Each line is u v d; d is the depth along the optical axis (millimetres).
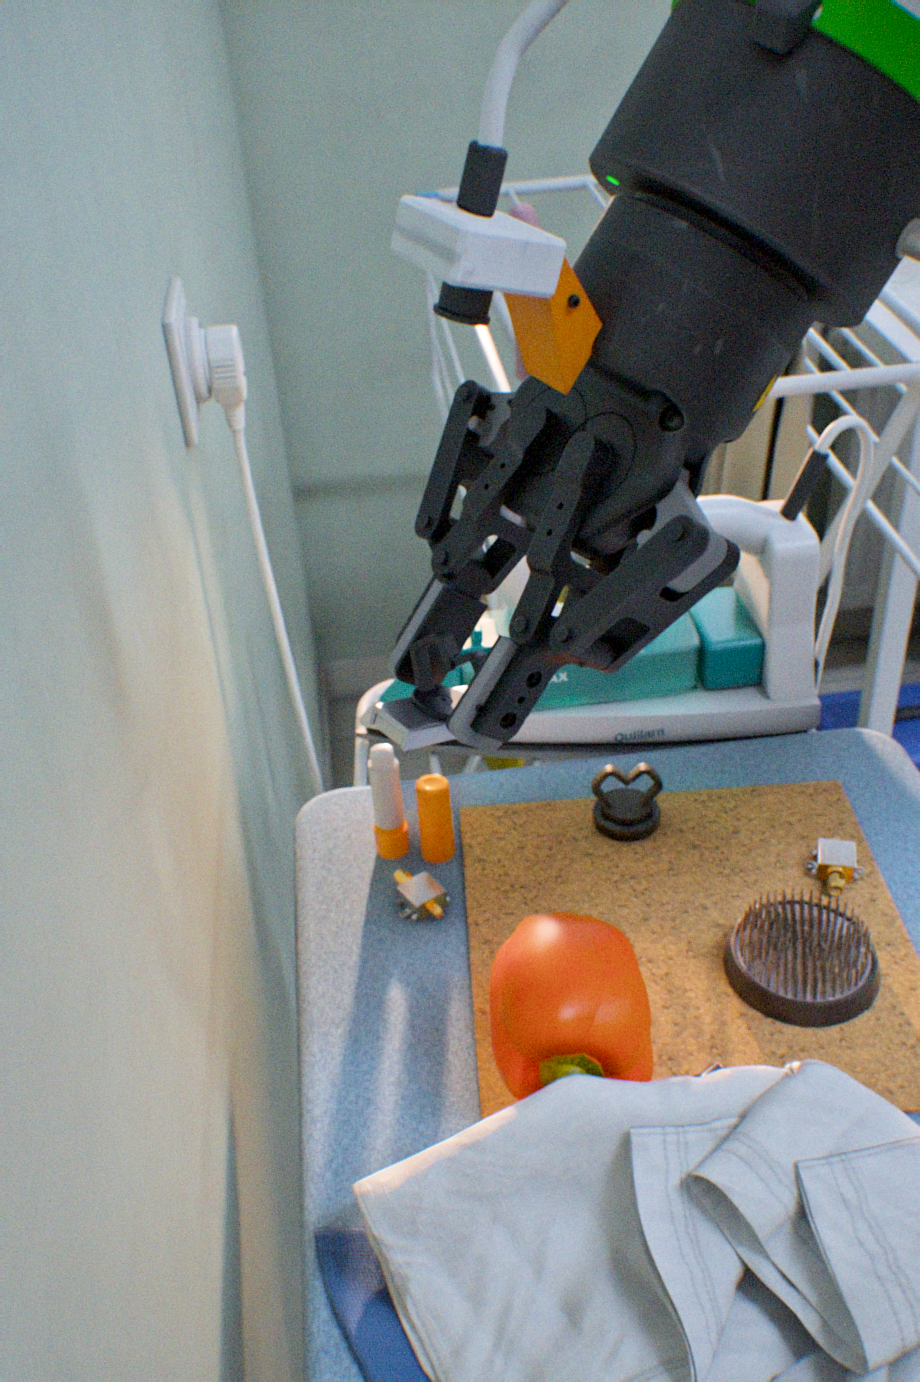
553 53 1788
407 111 1808
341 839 744
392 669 460
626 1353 480
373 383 2027
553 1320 500
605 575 426
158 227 796
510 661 424
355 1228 548
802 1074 523
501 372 1010
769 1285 493
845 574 2220
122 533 551
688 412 394
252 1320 661
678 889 693
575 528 410
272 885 1019
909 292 1595
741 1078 538
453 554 450
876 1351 457
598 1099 519
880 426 2057
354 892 709
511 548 459
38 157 475
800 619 792
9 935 329
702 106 368
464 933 680
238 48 1740
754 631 806
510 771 785
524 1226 520
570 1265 513
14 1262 305
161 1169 481
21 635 373
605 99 1829
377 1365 500
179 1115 528
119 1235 407
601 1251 515
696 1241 500
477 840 733
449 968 661
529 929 582
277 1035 930
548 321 382
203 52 1333
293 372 2002
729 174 365
